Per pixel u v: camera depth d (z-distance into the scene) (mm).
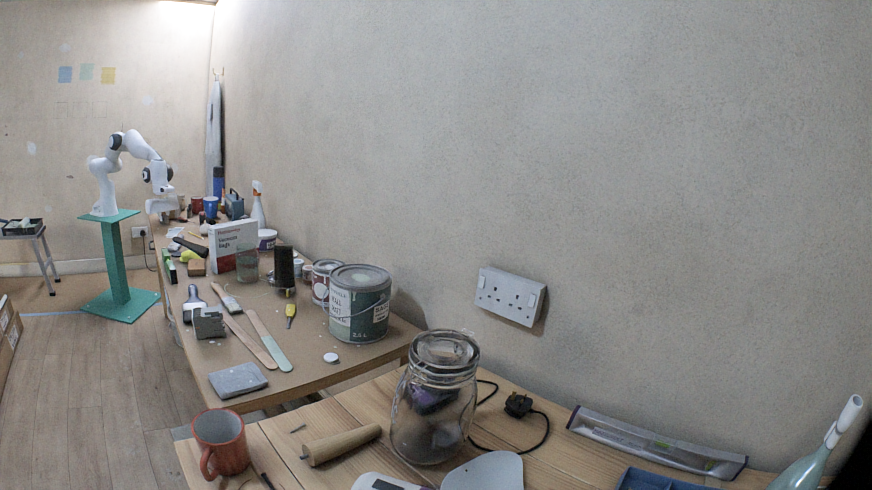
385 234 1008
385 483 248
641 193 465
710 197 363
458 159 790
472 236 763
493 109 707
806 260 199
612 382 471
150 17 2482
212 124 2424
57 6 1940
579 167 560
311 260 1385
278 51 1595
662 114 428
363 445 474
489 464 393
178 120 2785
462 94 771
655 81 432
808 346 155
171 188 1598
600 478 319
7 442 561
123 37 2372
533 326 629
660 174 436
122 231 2567
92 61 2242
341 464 428
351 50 1112
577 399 524
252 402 556
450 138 806
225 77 2397
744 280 298
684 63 384
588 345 526
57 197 2181
